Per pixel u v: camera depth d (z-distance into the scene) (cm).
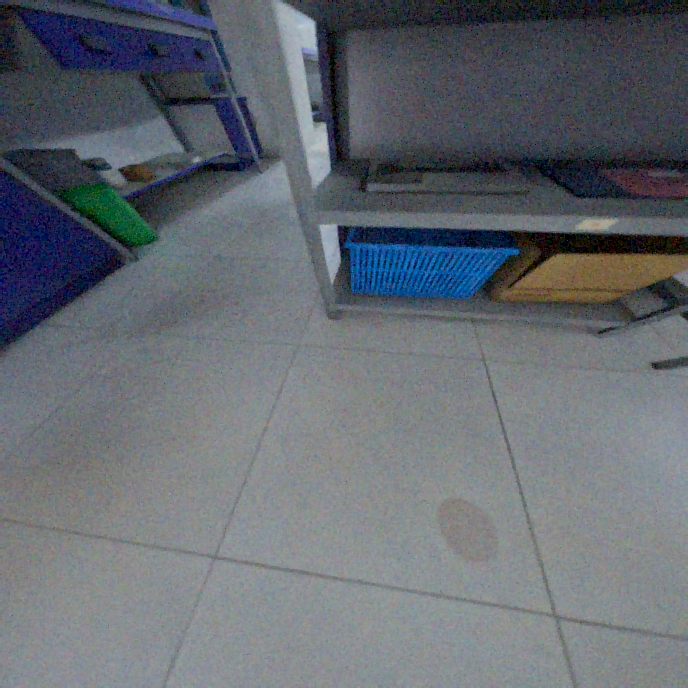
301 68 191.7
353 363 57.2
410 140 47.0
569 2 23.7
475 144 46.5
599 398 49.7
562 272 45.3
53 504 39.0
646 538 34.8
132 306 73.6
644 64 34.6
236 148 164.1
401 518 37.0
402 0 21.4
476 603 31.0
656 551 33.8
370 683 27.0
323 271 45.2
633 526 35.7
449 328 64.4
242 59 150.2
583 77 36.5
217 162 174.1
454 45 34.7
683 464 41.1
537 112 41.0
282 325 66.5
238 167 176.8
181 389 53.3
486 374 54.4
